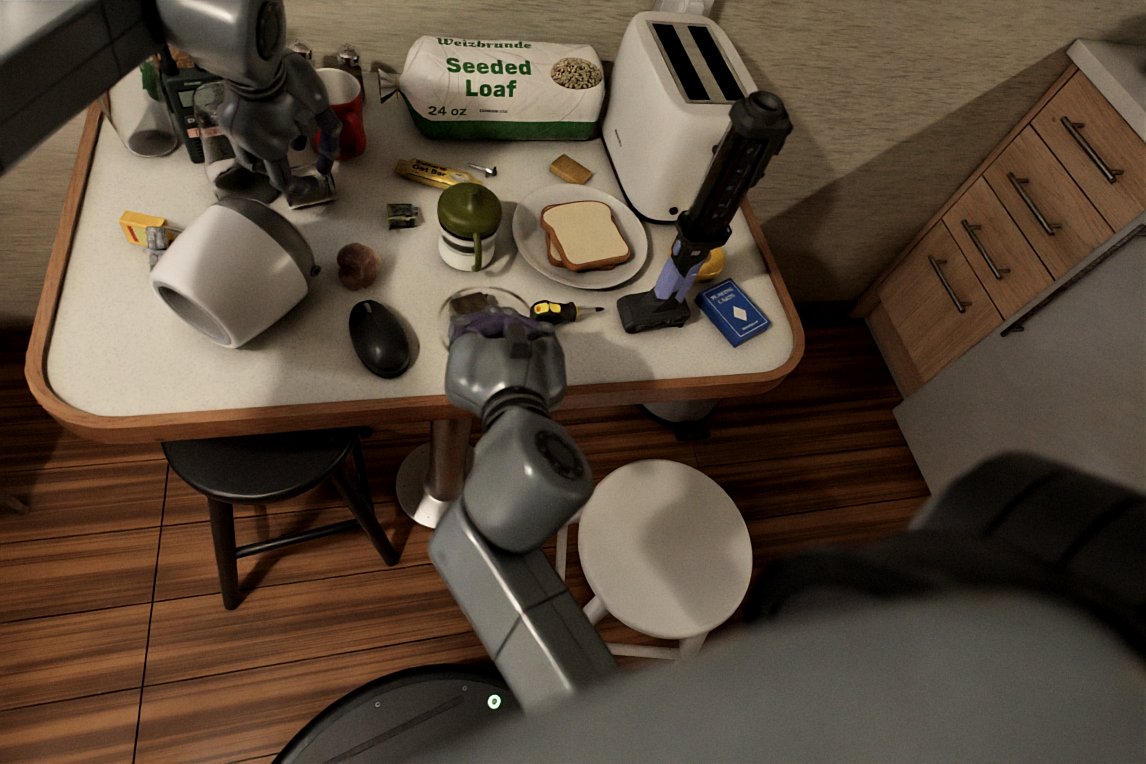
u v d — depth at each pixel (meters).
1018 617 0.116
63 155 1.085
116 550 1.293
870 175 1.521
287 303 0.738
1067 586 0.172
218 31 0.526
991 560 0.181
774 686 0.099
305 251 0.735
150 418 0.693
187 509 1.360
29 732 1.122
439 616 1.354
